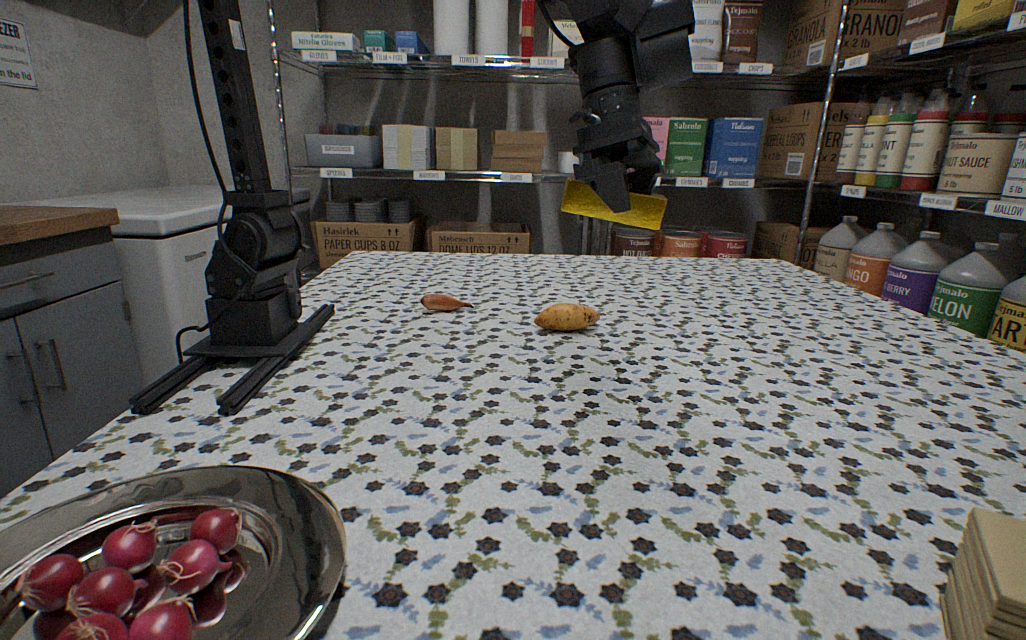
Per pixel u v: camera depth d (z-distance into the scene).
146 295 1.513
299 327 0.837
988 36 1.393
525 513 0.463
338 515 0.419
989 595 0.297
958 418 0.656
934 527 0.460
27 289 1.123
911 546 0.436
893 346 0.903
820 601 0.380
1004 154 1.282
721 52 2.082
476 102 2.452
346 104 2.450
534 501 0.480
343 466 0.524
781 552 0.426
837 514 0.473
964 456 0.572
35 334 1.145
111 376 1.369
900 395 0.716
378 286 1.201
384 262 1.451
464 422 0.615
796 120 2.112
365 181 2.556
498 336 0.900
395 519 0.452
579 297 1.155
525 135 2.071
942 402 0.698
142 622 0.310
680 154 2.146
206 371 0.733
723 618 0.364
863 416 0.654
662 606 0.372
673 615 0.365
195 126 2.474
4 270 1.071
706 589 0.387
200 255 1.643
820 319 1.043
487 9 1.948
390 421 0.612
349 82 2.422
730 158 2.046
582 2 0.514
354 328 0.921
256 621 0.325
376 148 2.110
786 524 0.458
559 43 1.943
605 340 0.895
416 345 0.850
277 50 1.891
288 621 0.324
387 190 2.570
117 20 2.189
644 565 0.408
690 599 0.378
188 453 0.539
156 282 1.501
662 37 0.508
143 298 1.515
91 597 0.331
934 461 0.561
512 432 0.596
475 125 2.483
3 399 1.075
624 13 0.505
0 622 0.343
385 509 0.464
